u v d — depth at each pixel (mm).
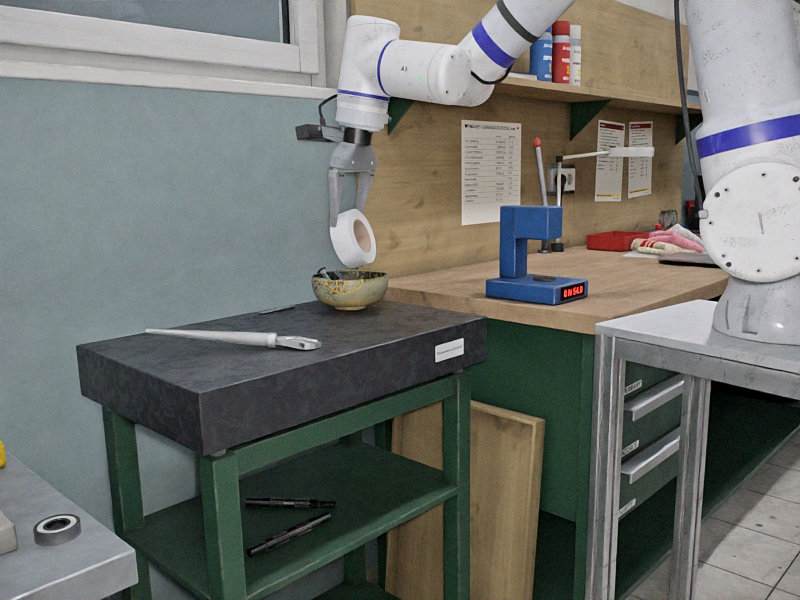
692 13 947
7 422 1248
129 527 1241
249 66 1587
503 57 1288
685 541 1486
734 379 1043
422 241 1943
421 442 1764
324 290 1411
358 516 1288
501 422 1591
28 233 1237
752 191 901
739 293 1115
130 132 1349
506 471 1589
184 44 1465
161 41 1428
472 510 1664
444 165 1972
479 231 2125
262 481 1441
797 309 1054
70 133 1268
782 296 1064
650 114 2865
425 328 1272
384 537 1924
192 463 1536
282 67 1649
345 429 1167
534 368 1546
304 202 1675
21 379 1257
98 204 1321
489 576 1640
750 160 904
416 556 1800
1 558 713
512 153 2200
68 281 1297
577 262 2113
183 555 1164
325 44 1763
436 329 1264
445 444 1408
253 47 1586
